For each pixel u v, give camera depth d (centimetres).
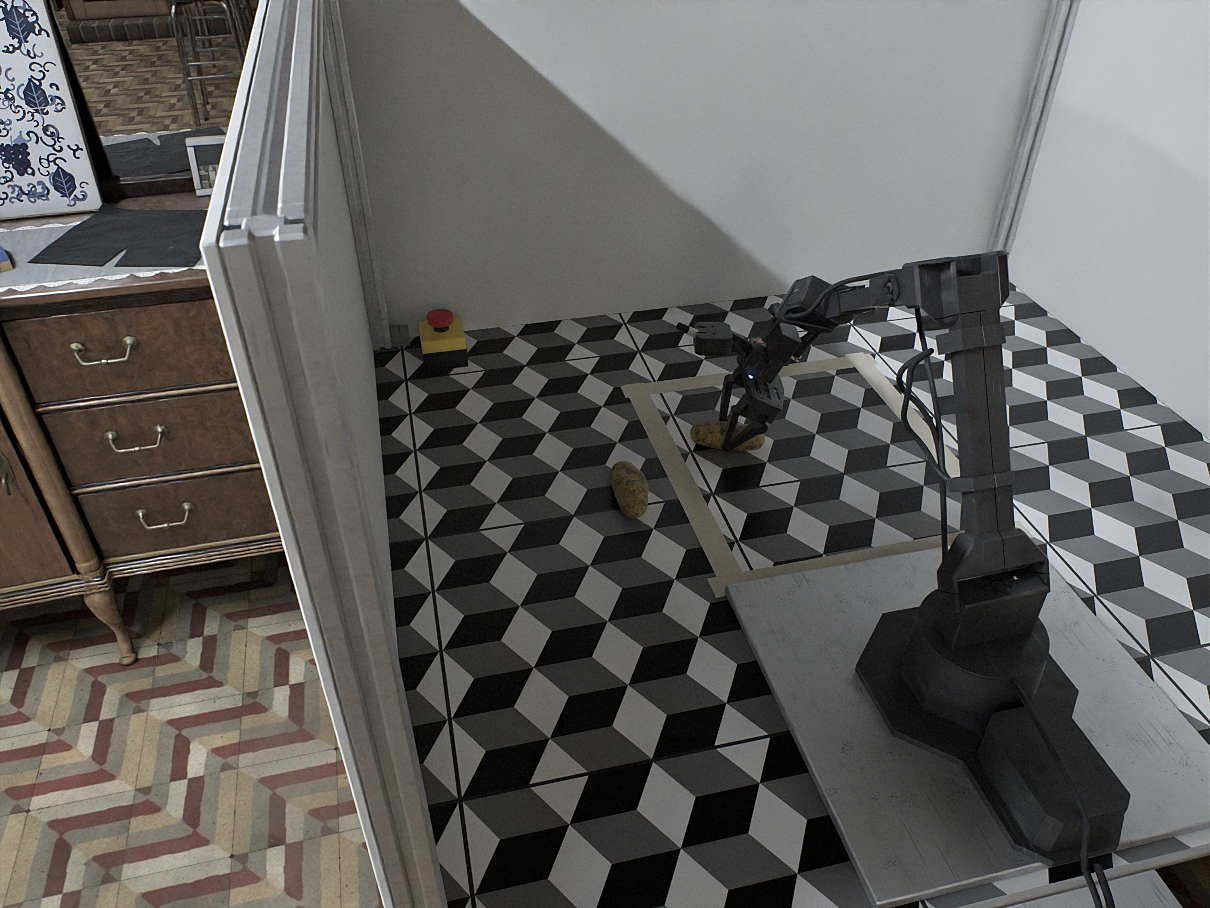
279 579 240.9
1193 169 130.0
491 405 140.4
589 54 136.3
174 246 180.1
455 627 105.3
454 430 135.3
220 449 196.1
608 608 107.6
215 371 185.6
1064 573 112.3
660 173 149.6
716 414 138.6
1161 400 141.4
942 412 139.2
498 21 130.8
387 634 45.6
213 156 199.8
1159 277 138.5
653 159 148.0
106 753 199.5
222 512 205.3
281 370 36.0
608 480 126.2
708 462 129.4
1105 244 148.1
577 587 110.3
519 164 143.4
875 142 155.3
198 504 202.6
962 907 80.4
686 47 139.0
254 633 226.4
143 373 182.1
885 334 157.4
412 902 60.2
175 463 195.4
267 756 199.0
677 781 89.8
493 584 110.7
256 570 243.5
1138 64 136.8
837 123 151.7
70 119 186.6
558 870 82.7
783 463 129.3
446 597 109.0
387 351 152.7
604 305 161.4
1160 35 132.3
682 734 94.0
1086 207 151.0
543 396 142.4
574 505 122.1
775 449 131.8
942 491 93.7
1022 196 164.7
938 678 90.8
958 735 91.3
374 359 150.7
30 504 188.6
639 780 89.9
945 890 80.5
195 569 243.7
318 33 63.3
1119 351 148.4
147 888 176.1
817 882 81.9
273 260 34.0
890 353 152.5
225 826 186.2
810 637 102.4
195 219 190.3
